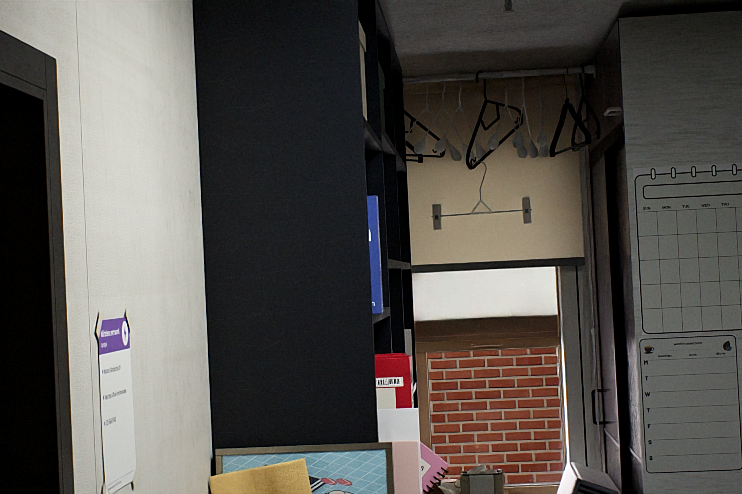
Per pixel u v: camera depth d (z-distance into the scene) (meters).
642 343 3.382
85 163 1.589
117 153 1.738
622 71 3.402
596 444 4.386
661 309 3.381
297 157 2.258
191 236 2.177
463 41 3.814
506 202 4.333
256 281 2.259
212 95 2.271
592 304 4.264
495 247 4.333
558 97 4.328
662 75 3.395
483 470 4.072
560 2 3.325
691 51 3.391
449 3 3.272
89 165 1.605
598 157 4.069
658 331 3.380
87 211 1.587
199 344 2.198
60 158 1.491
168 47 2.075
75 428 1.497
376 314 2.378
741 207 3.372
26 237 1.439
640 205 3.390
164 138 2.016
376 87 2.784
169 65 2.076
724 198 3.375
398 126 3.864
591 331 4.304
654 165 3.391
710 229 3.376
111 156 1.707
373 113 2.783
